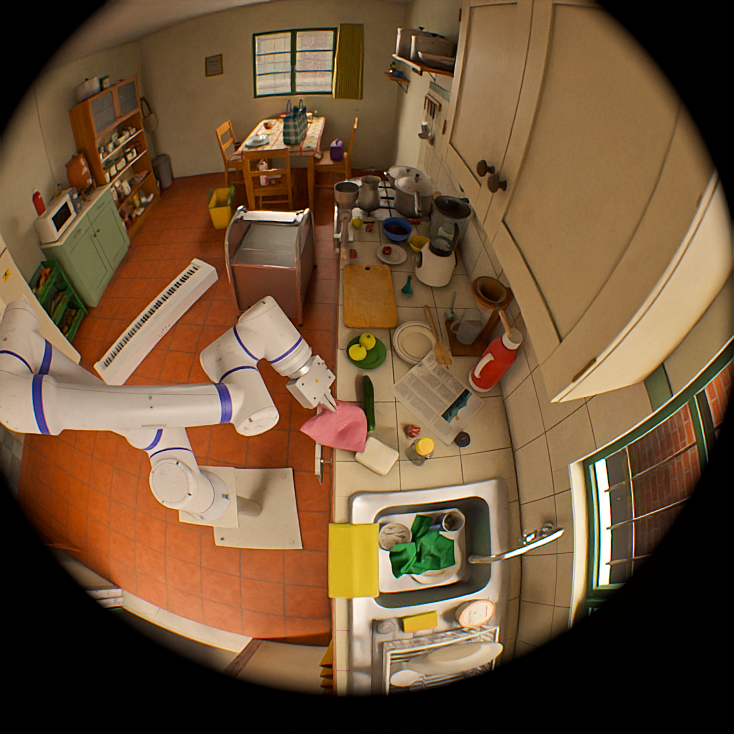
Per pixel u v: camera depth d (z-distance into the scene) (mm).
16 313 307
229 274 2016
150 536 1147
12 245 1176
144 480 1400
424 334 1162
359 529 707
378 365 1056
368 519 734
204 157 3661
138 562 977
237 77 2826
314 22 2337
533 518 635
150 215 3203
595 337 276
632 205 204
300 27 2379
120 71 1949
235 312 2320
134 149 2610
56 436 1370
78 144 1748
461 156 715
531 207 427
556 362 354
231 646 703
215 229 2988
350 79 2907
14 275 958
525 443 803
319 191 3498
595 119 227
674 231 141
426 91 1925
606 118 206
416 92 2223
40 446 1240
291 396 1918
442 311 1245
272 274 2043
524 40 300
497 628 358
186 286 2292
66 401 326
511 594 505
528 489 716
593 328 281
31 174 1225
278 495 1489
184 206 3299
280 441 1719
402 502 770
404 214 1687
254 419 578
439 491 784
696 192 99
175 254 2732
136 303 2314
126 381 1837
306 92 3111
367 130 3515
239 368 643
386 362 1086
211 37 2293
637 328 225
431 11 1432
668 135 116
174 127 3217
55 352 413
